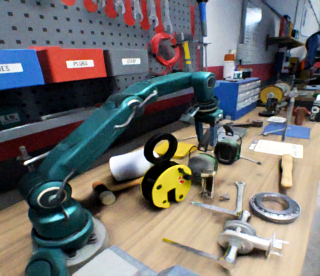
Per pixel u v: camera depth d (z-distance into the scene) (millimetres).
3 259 405
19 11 464
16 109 464
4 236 467
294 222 469
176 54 883
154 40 777
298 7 3150
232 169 730
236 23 1478
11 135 436
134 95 378
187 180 563
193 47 1071
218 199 574
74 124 709
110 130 356
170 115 1138
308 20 4363
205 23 967
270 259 382
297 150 846
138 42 779
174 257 402
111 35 680
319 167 704
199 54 1134
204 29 977
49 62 420
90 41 629
